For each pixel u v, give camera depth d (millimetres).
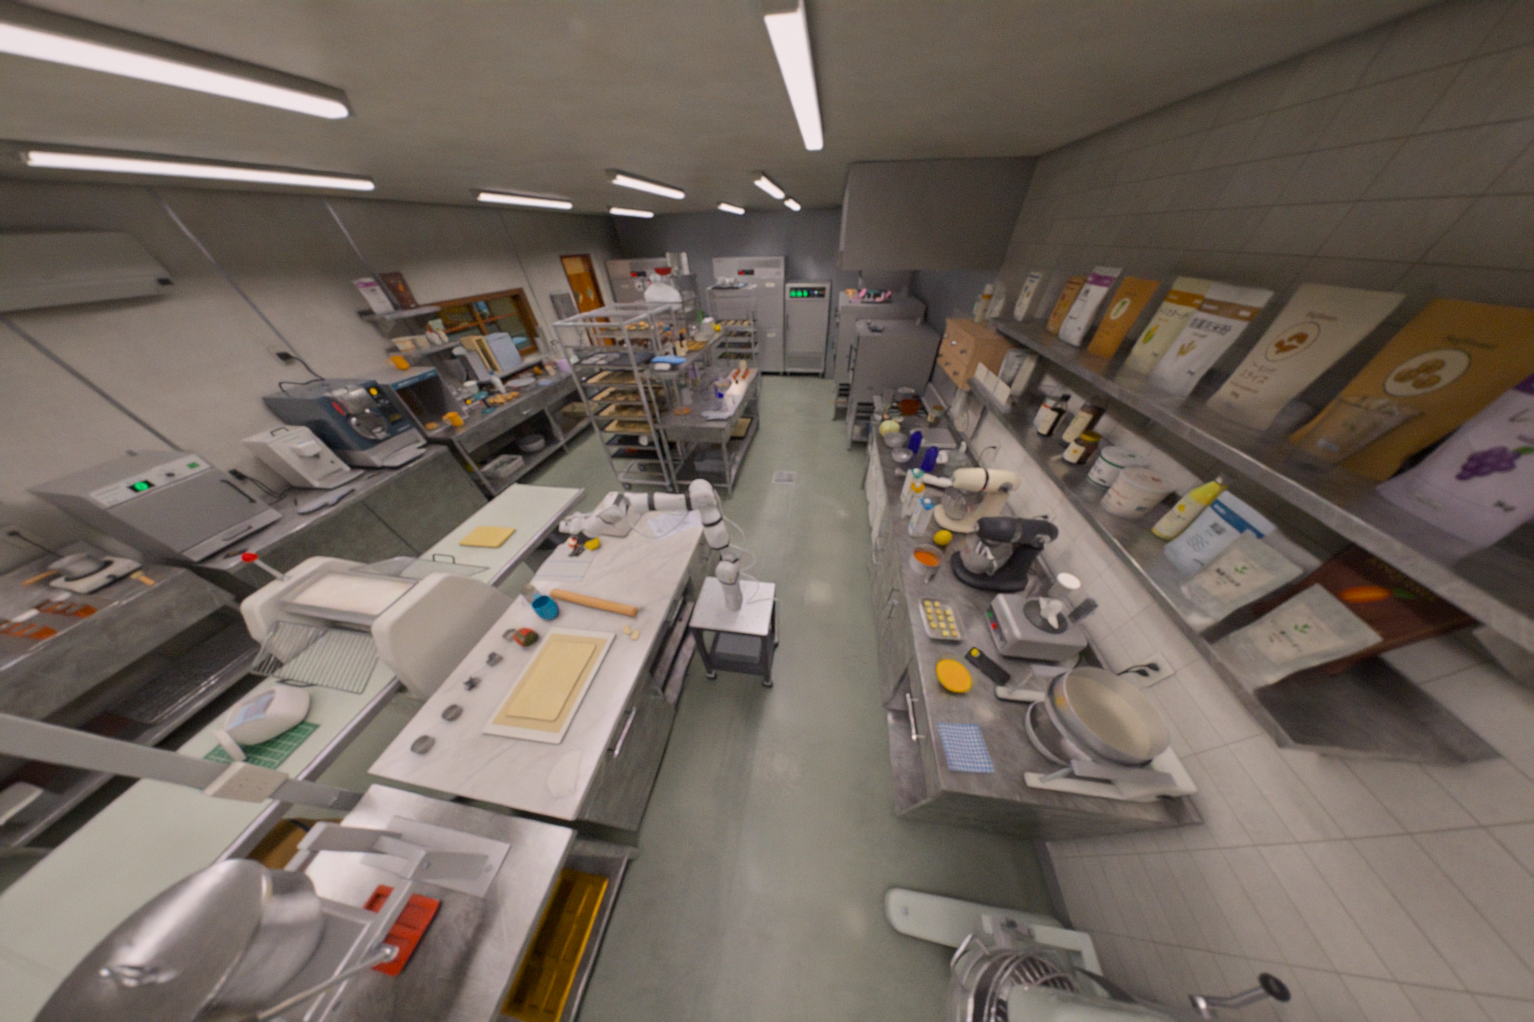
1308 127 769
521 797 990
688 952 1266
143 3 532
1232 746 830
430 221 3163
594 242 5389
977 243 2189
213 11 566
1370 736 550
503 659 1327
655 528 1915
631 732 1329
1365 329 592
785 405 5426
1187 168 1054
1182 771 843
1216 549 771
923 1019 1137
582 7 618
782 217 5467
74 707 1713
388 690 1217
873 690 2008
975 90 1021
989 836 1499
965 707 1159
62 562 1599
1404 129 625
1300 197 779
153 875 836
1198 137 1024
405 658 1200
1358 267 682
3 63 648
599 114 1154
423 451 2724
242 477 2199
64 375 1631
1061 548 1493
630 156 1744
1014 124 1343
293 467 2252
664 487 3702
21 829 1385
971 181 2003
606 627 1431
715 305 6493
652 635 1398
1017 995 630
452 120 1148
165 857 863
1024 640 1192
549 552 2154
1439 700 549
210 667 1923
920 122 1314
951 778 1006
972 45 773
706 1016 1154
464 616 1404
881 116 1242
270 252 2251
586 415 4713
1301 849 691
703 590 1766
